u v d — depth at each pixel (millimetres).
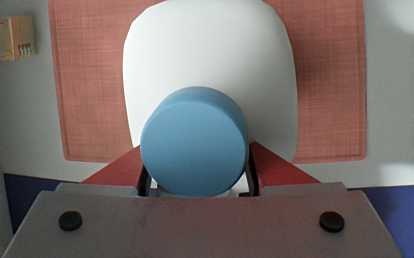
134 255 72
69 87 420
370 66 353
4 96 445
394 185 346
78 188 111
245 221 81
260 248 72
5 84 444
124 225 82
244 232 77
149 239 77
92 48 413
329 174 362
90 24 413
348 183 357
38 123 435
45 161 434
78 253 73
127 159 135
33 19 432
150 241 76
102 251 74
